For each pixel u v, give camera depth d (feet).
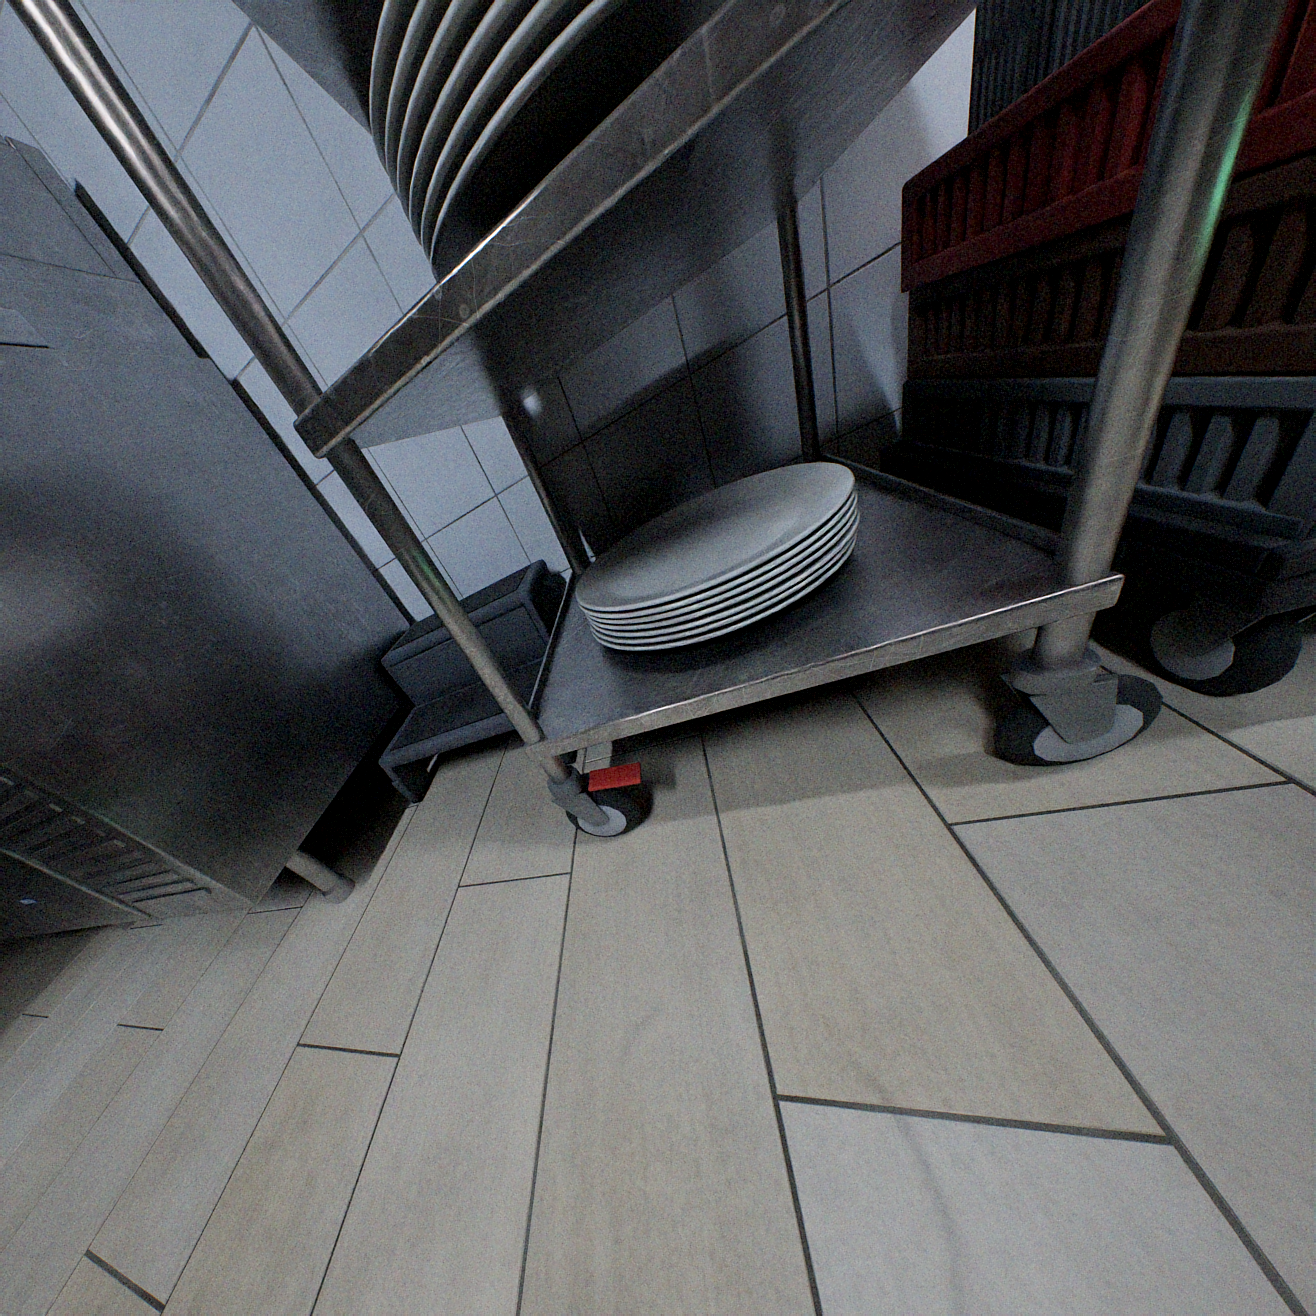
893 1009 0.998
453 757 3.097
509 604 2.456
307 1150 1.433
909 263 1.607
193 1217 1.452
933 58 1.521
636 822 1.698
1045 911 0.997
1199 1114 0.722
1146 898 0.935
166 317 2.304
